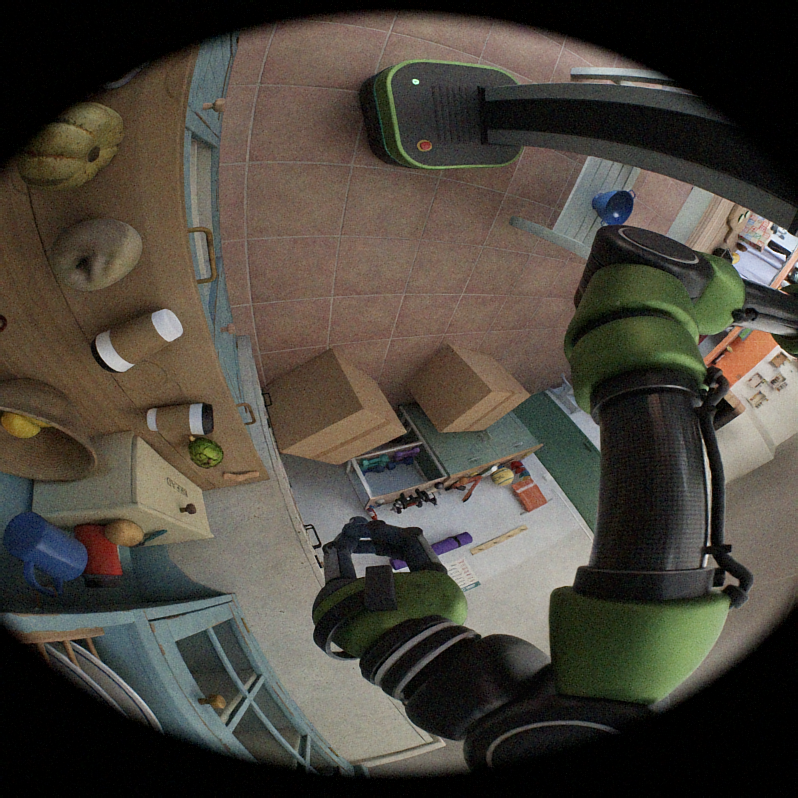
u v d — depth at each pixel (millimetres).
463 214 1127
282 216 897
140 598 441
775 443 2276
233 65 274
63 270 147
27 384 229
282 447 1432
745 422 2453
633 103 192
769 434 2384
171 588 496
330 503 2114
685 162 231
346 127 638
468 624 1511
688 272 128
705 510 68
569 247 1007
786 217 132
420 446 2341
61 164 67
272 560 664
